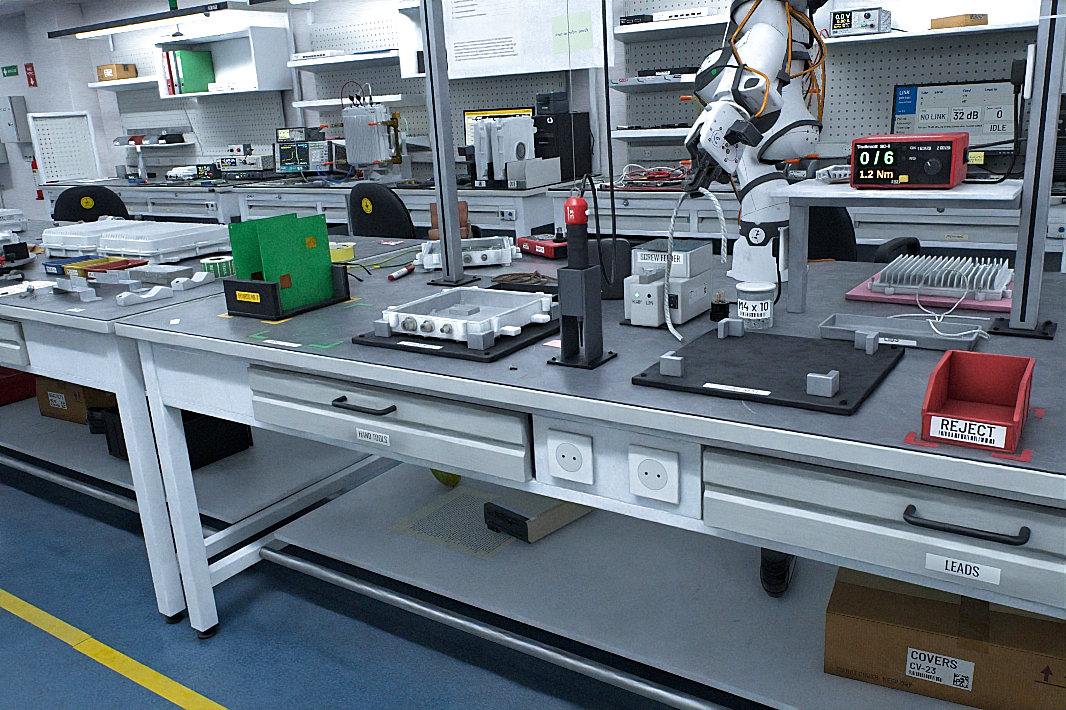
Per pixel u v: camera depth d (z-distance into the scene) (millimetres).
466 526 2373
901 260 1943
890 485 1123
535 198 4703
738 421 1204
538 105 4877
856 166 1540
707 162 1527
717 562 2121
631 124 5016
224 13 6736
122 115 7710
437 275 2366
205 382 1948
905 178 1497
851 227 3081
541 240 2580
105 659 2196
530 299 1788
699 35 4639
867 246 4432
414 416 1579
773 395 1260
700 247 1743
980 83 3825
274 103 6603
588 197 4358
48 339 2298
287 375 1752
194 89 6774
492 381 1436
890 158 1505
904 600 1680
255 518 2537
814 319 1702
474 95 5568
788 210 2032
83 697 2056
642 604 1964
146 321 2017
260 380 1806
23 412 3551
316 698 2005
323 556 2646
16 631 2343
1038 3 3811
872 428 1151
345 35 6036
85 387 3313
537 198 4718
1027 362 1161
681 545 2210
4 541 2862
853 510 1159
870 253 4433
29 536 2887
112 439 2984
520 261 2502
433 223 4085
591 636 1858
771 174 2008
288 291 2006
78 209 5724
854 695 1633
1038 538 1039
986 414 1165
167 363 2013
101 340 2150
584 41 1861
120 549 2763
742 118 1556
